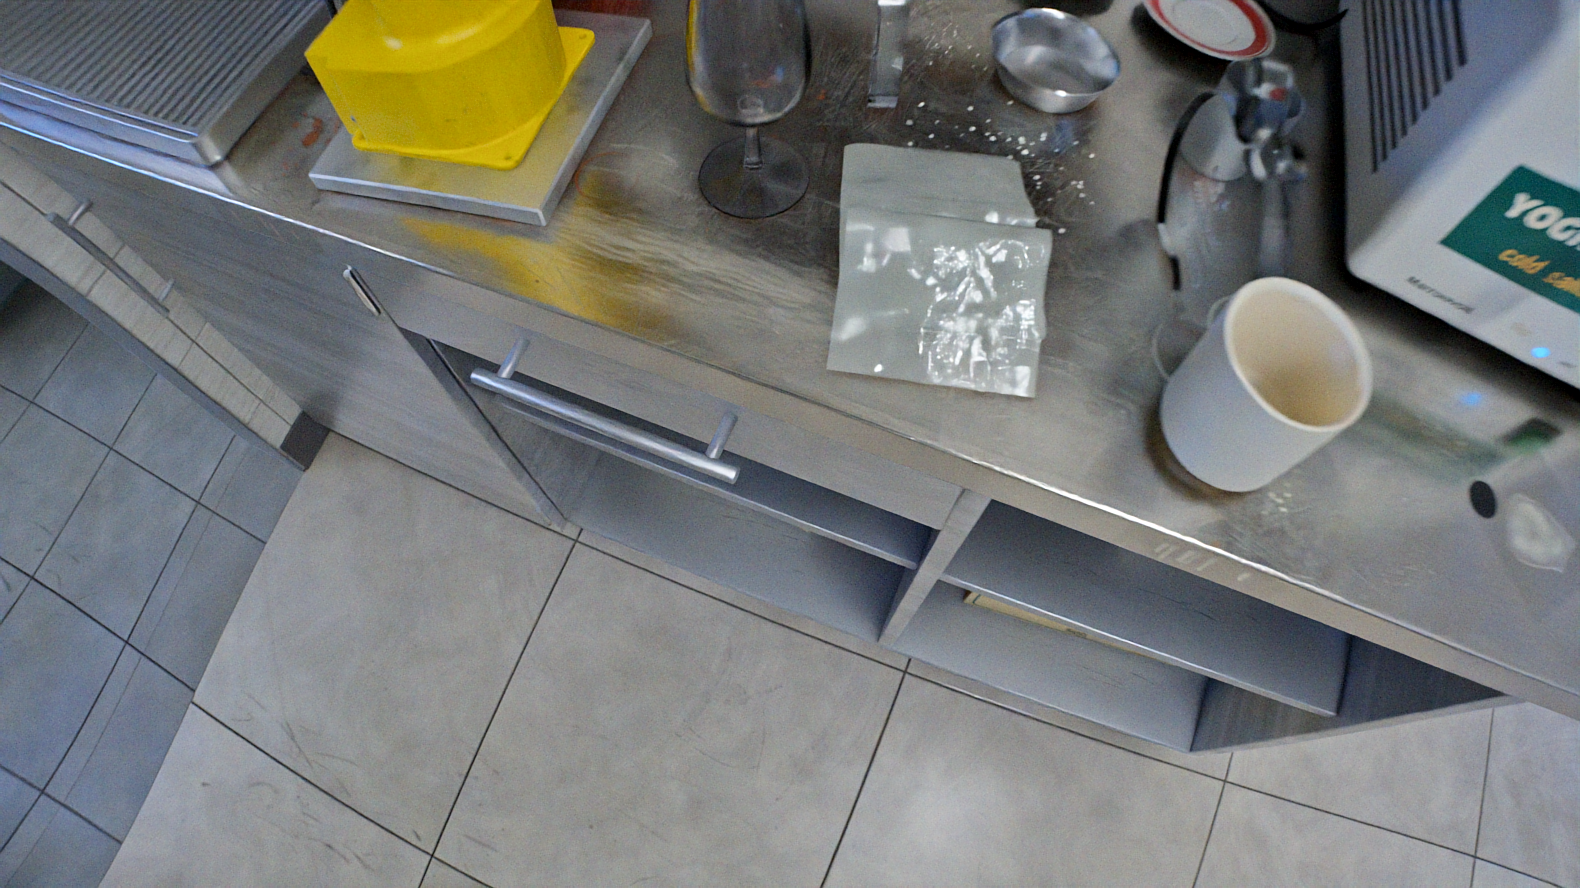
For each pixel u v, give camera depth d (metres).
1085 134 0.518
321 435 1.370
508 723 1.220
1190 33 0.557
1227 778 1.208
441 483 1.363
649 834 1.167
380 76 0.413
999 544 0.829
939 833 1.179
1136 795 1.200
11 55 0.508
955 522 0.634
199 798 1.136
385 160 0.477
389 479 1.362
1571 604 0.403
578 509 1.218
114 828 1.105
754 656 1.273
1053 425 0.438
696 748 1.218
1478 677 0.415
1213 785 1.204
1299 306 0.372
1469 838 1.155
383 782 1.173
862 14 0.556
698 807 1.185
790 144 0.505
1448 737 1.224
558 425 0.865
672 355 0.451
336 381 0.939
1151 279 0.476
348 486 1.355
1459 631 0.397
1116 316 0.465
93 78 0.501
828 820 1.184
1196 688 1.137
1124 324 0.463
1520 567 0.412
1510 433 0.447
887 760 1.219
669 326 0.454
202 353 1.033
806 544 1.208
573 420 0.549
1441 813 1.174
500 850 1.146
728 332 0.453
